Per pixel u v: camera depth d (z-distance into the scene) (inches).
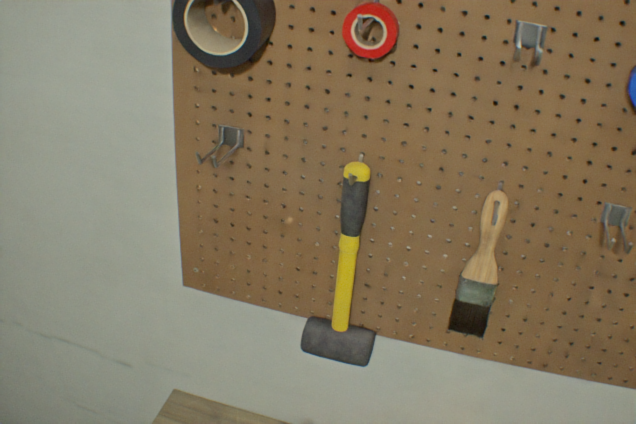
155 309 46.94
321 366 45.00
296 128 35.70
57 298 49.78
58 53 38.78
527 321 37.48
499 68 31.05
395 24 30.49
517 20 29.59
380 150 34.94
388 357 42.94
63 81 39.67
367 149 35.13
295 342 44.57
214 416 48.62
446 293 38.10
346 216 35.85
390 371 43.50
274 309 42.34
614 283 34.70
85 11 36.84
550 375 40.09
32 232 47.03
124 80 38.39
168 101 38.24
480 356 39.64
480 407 42.94
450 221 35.79
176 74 36.12
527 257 35.50
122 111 39.50
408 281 38.43
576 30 29.06
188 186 39.57
